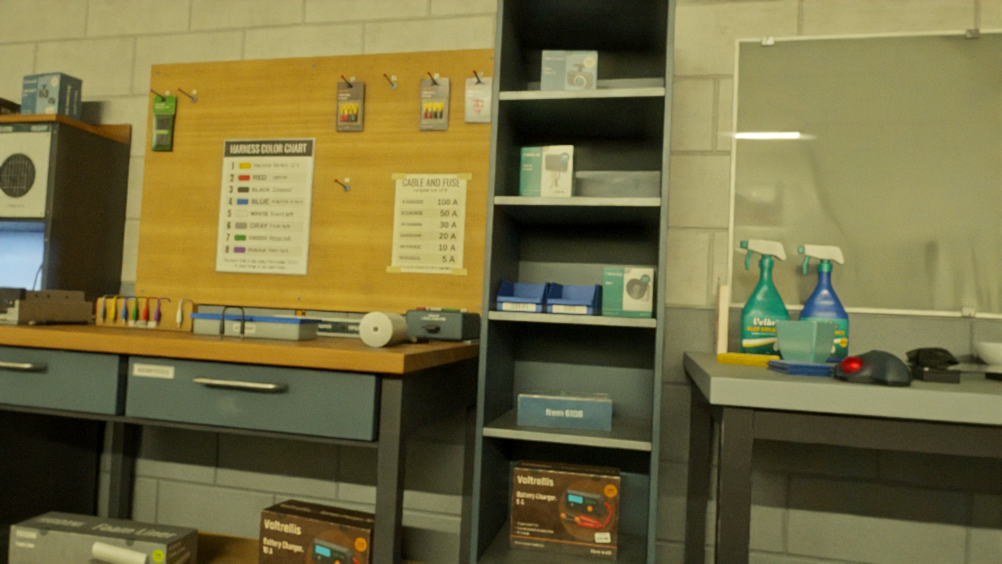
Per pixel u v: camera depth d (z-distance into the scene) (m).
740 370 1.098
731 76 1.693
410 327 1.596
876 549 1.562
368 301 1.865
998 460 1.515
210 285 1.983
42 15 2.207
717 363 1.254
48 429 1.862
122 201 2.070
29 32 2.216
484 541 1.502
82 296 1.598
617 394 1.701
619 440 1.379
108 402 1.278
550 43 1.730
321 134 1.926
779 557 1.610
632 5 1.496
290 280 1.924
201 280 1.991
